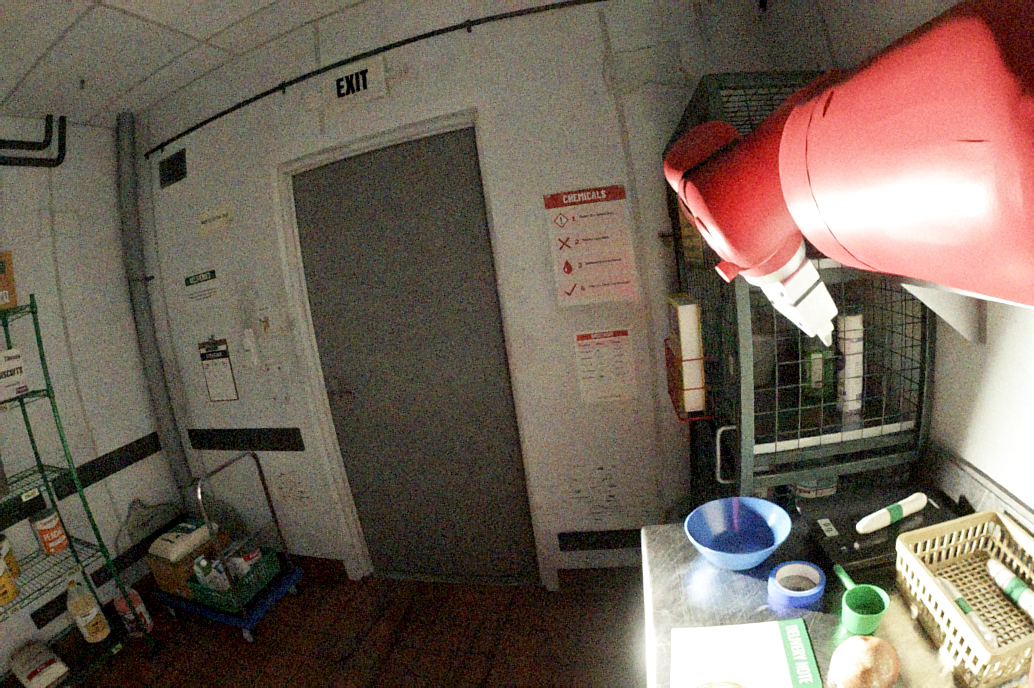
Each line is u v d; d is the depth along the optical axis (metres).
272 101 1.871
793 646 0.536
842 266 0.813
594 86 1.615
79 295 1.906
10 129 1.379
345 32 1.746
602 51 1.580
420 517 2.236
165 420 2.233
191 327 2.196
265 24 1.655
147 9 1.212
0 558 1.032
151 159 2.074
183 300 2.177
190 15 1.377
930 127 0.075
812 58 1.128
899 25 0.668
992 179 0.060
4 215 1.419
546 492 1.958
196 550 1.963
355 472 2.261
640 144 1.627
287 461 2.212
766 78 0.763
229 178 1.987
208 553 2.005
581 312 1.790
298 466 2.202
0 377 1.247
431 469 2.168
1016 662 0.293
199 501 1.612
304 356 2.120
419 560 2.294
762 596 0.664
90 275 1.980
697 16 1.476
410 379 2.100
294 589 2.119
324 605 2.065
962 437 0.706
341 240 2.042
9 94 1.203
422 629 1.871
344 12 1.728
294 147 1.891
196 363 2.232
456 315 2.002
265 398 2.165
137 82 1.703
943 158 0.074
